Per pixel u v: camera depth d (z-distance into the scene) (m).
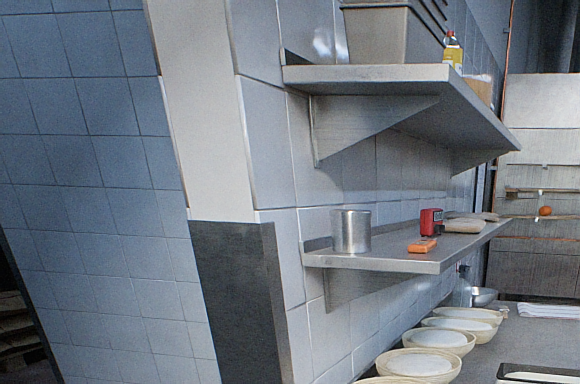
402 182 1.353
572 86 2.691
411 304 1.651
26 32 1.569
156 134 1.646
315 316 0.959
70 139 1.719
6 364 3.190
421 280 1.731
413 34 0.738
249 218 0.729
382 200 1.222
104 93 1.614
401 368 1.220
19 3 1.530
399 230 1.341
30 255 2.006
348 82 0.708
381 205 1.221
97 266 1.963
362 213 0.846
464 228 1.298
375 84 0.709
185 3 0.606
